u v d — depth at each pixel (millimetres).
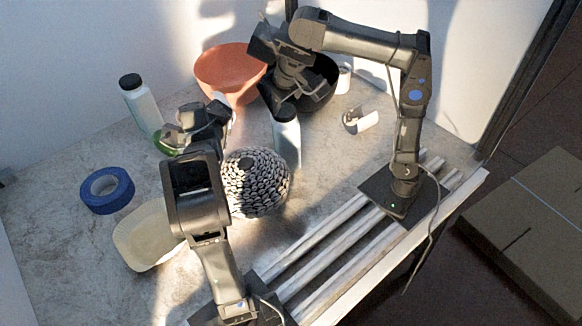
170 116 1308
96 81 1164
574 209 1925
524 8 839
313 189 1084
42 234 1014
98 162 1179
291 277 884
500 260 1809
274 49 724
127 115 1311
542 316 1687
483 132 1110
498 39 924
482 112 1075
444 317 1701
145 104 1124
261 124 1266
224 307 702
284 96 822
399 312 1722
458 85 1091
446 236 1966
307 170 1131
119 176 1075
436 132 1216
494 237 1831
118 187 1049
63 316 869
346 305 869
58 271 943
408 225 956
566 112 2544
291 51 737
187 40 1293
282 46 735
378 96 1341
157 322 854
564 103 2603
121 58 1174
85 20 1039
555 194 1989
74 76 1109
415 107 760
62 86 1103
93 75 1146
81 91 1151
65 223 1035
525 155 2308
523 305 1722
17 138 1104
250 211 899
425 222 1005
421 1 1039
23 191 1113
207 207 538
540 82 2759
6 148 1100
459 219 1943
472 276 1821
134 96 1085
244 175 902
